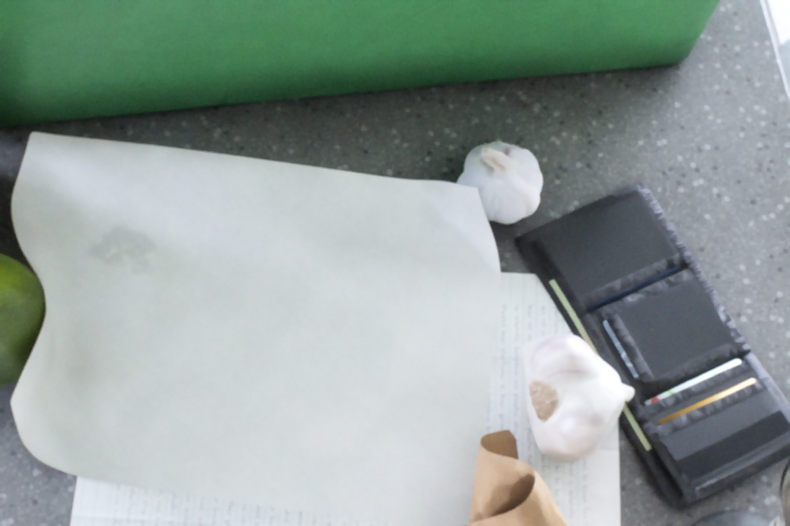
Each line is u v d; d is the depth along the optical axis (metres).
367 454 0.688
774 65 0.806
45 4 0.649
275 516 0.672
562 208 0.757
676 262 0.740
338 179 0.760
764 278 0.742
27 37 0.675
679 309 0.727
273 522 0.671
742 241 0.752
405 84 0.779
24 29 0.668
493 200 0.720
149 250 0.735
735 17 0.821
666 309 0.727
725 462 0.679
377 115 0.780
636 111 0.788
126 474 0.678
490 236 0.727
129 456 0.683
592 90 0.793
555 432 0.660
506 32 0.736
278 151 0.767
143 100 0.756
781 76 0.803
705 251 0.748
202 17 0.680
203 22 0.685
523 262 0.741
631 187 0.758
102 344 0.709
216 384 0.702
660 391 0.708
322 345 0.713
